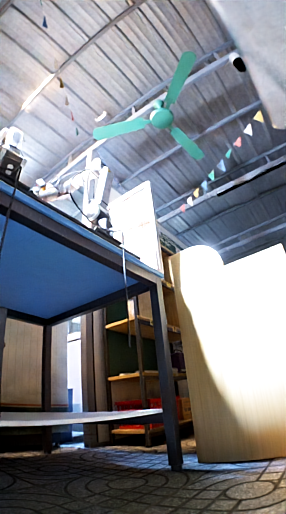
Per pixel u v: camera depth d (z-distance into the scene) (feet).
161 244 7.781
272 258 3.211
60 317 4.788
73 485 2.209
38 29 5.737
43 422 1.769
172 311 7.345
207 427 2.909
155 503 1.679
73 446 4.766
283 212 14.203
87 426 4.687
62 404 5.030
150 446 4.305
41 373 4.948
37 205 2.345
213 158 10.721
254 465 2.277
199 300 3.633
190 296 3.740
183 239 15.738
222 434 2.773
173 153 10.185
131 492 1.985
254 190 12.495
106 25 5.937
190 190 12.362
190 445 4.048
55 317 4.885
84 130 9.059
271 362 2.781
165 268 8.020
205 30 6.294
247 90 8.051
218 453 2.701
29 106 7.920
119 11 5.693
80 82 7.487
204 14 5.862
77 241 2.691
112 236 3.293
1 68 6.561
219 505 1.476
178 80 6.003
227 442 2.700
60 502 1.710
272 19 0.970
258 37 1.064
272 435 2.453
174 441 2.734
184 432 5.790
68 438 5.485
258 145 10.213
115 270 3.266
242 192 12.685
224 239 16.224
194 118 9.052
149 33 6.337
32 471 2.669
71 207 12.618
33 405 4.502
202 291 3.655
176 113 8.836
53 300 4.256
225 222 14.731
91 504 1.698
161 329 3.411
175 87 6.174
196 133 9.576
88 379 5.159
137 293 3.962
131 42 6.530
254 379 2.821
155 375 5.253
